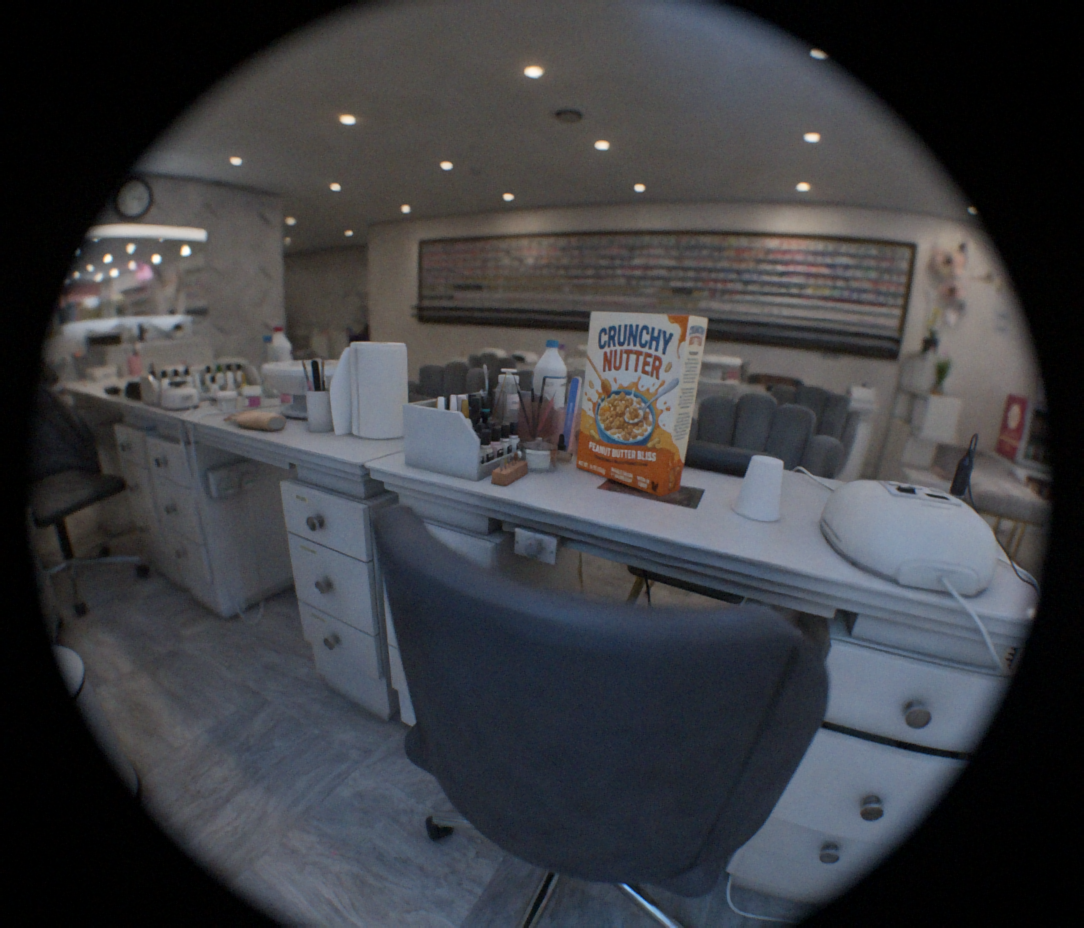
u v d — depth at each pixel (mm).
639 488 808
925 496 564
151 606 1519
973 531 501
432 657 382
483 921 725
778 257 3631
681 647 284
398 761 1058
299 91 2069
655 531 640
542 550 742
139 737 986
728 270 3872
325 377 1153
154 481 1425
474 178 3668
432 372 2080
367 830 880
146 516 1551
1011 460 2841
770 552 594
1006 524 2635
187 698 1150
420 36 1643
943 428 2758
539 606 303
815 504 789
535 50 1763
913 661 532
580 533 712
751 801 419
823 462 1341
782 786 464
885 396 3567
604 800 372
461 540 822
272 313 4344
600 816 387
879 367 3533
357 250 7184
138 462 1461
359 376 1005
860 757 557
